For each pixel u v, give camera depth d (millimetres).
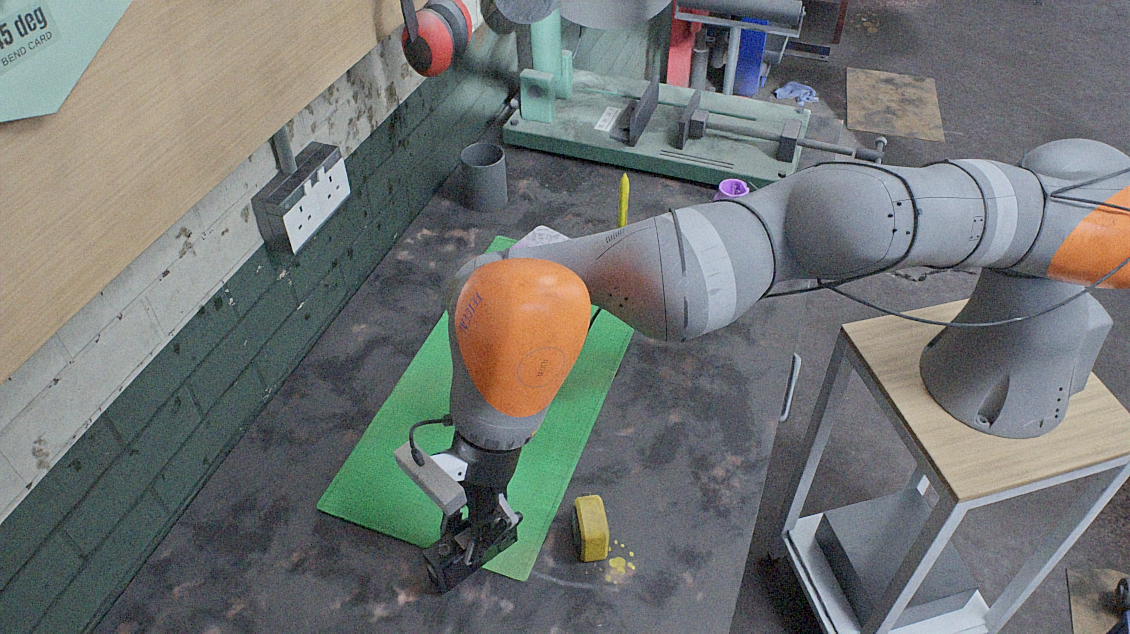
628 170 1576
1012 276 1135
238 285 1054
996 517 2021
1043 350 1139
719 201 910
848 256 848
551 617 932
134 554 975
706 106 1651
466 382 793
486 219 1470
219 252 1003
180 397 995
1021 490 1197
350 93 1194
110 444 897
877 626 1463
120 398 897
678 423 1133
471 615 935
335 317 1310
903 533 1720
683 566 976
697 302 807
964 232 888
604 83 1724
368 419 1144
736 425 1129
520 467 1078
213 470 1093
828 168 887
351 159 1242
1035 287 1130
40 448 802
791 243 908
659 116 1624
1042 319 1127
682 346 1238
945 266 953
